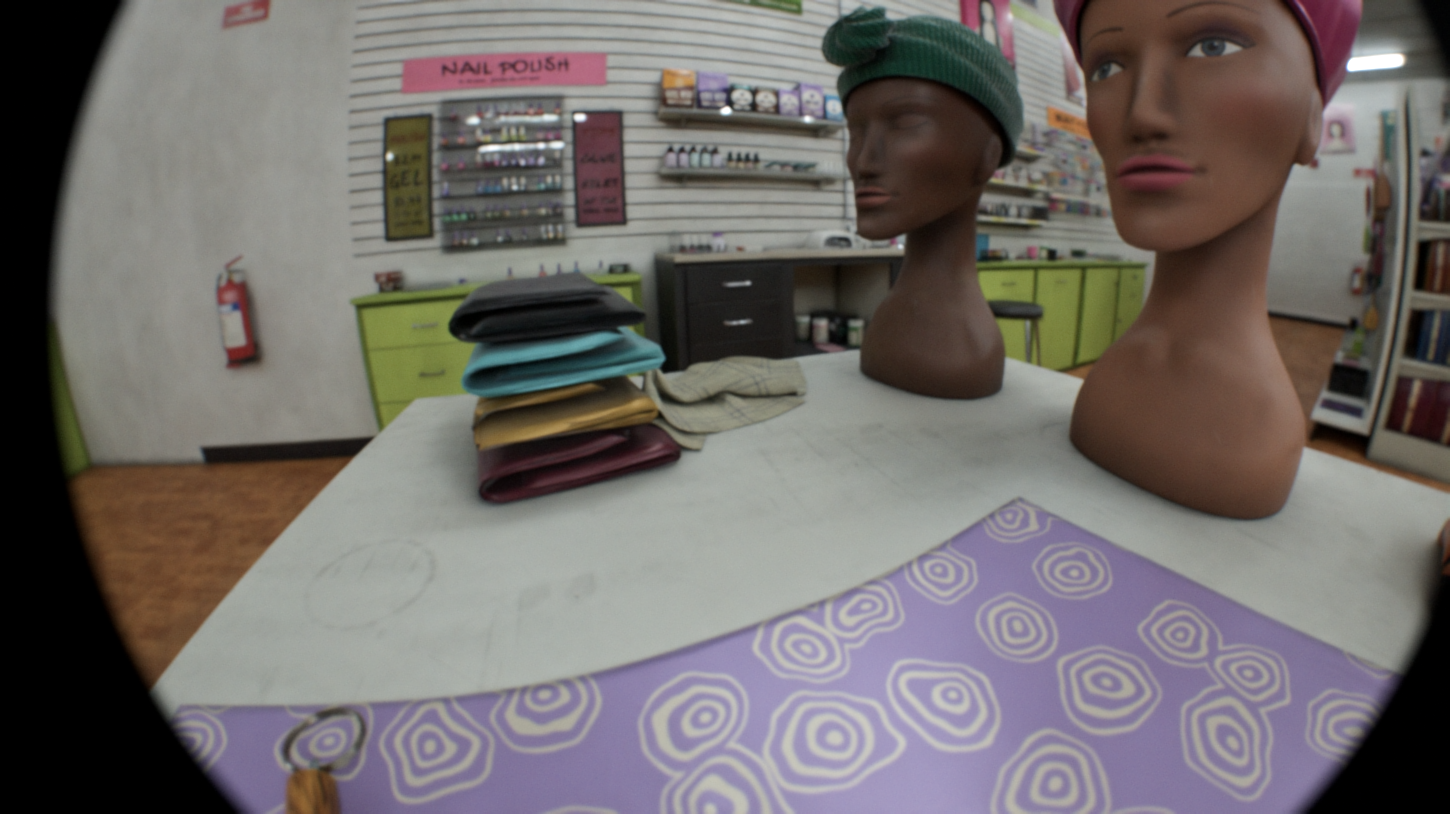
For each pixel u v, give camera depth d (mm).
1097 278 2967
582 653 137
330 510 196
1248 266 186
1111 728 90
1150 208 175
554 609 158
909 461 289
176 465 1234
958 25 339
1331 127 3514
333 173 1497
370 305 1428
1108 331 3152
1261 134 137
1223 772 62
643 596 171
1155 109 159
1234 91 135
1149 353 229
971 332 398
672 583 180
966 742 99
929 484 258
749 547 207
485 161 1753
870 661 136
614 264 1963
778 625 156
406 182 1649
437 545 187
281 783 54
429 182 1688
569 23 1802
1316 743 53
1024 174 3065
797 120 2186
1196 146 153
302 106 1368
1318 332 3683
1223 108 140
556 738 100
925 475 270
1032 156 2985
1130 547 174
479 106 1697
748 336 1792
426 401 394
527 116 1820
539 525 216
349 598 137
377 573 157
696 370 453
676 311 1685
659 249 2170
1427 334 899
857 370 504
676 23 1993
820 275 2519
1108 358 271
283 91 1309
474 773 82
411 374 1517
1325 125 3590
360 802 61
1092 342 3066
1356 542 119
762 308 1795
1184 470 194
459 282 1826
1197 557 154
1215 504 178
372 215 1611
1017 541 194
